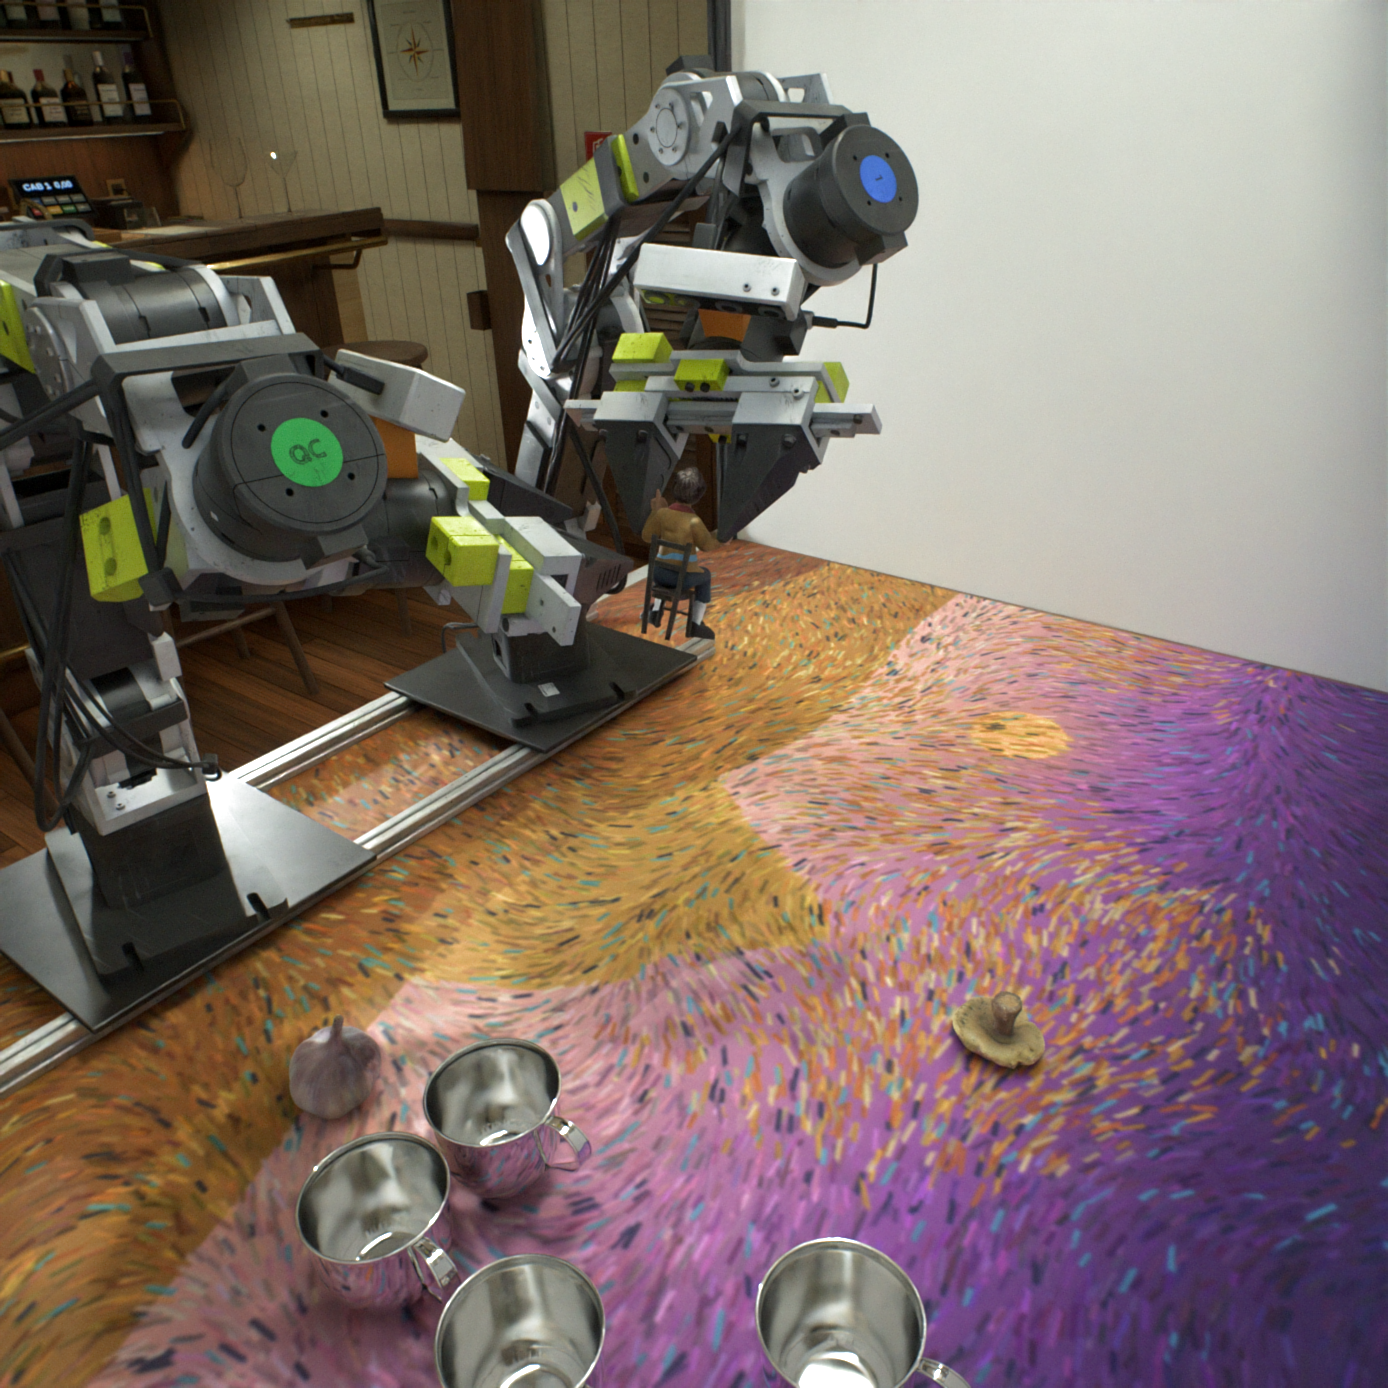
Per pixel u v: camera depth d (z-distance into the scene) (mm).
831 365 646
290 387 408
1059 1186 622
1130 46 1015
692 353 645
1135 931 805
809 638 1247
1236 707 1083
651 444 655
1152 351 1107
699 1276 582
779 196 633
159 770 827
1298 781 968
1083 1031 723
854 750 1035
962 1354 542
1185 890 844
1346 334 1002
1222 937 797
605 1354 547
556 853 909
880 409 1317
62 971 764
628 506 657
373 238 3209
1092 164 1073
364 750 1062
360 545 417
